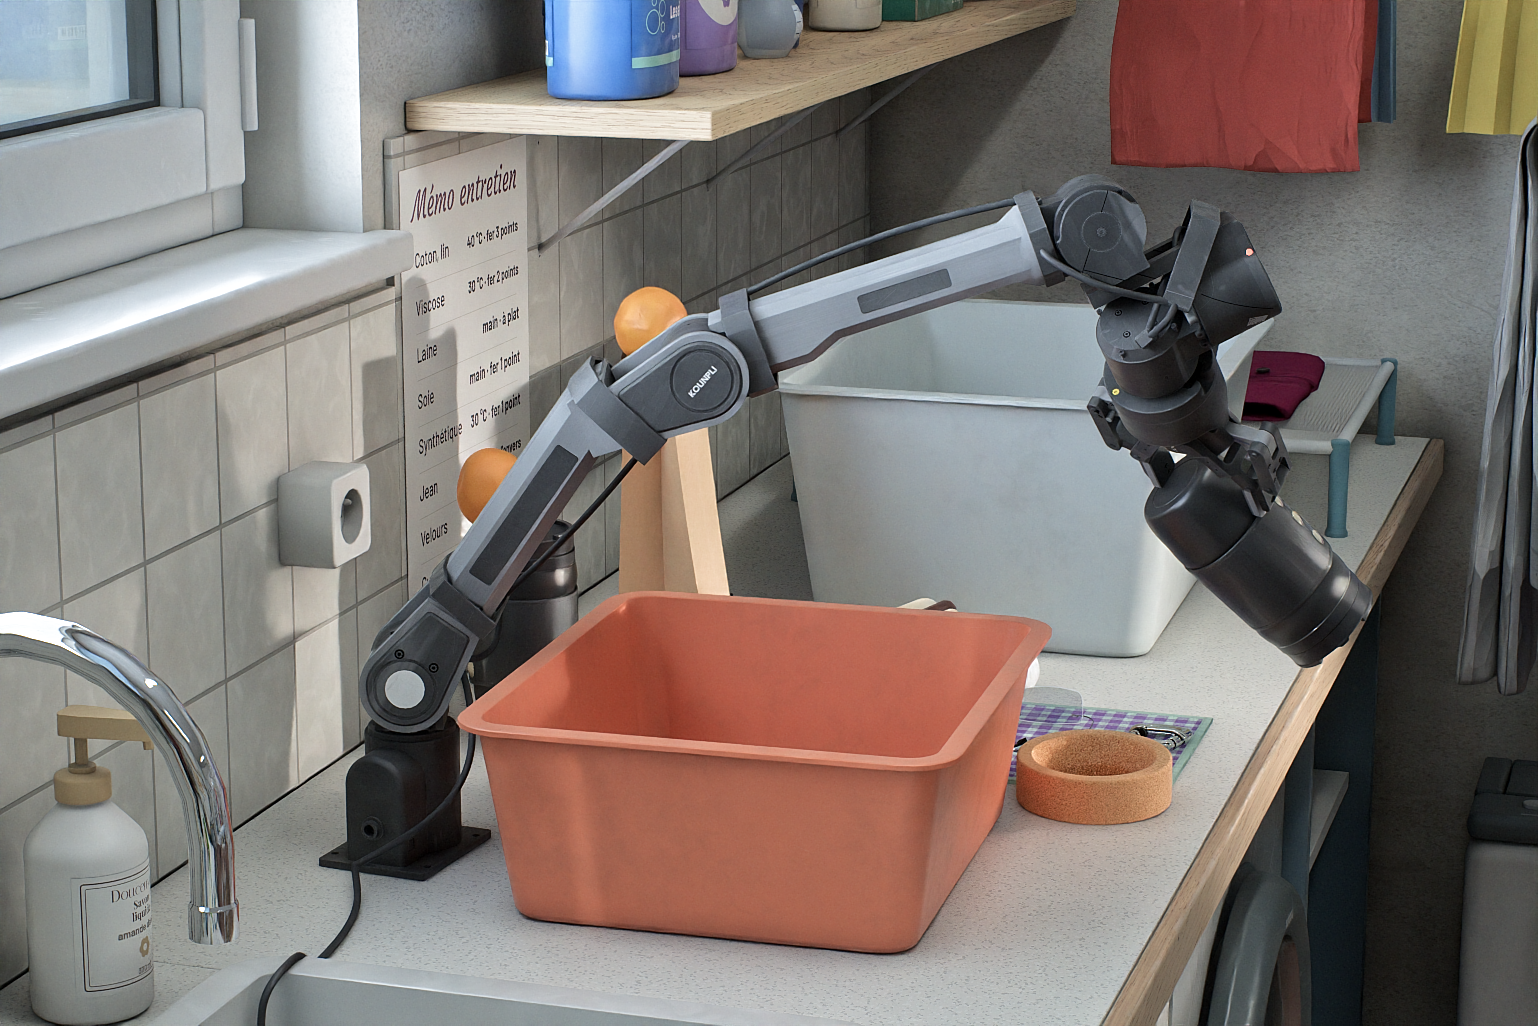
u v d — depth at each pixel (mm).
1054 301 3701
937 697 2317
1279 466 2250
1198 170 3621
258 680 2291
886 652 2324
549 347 2791
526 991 1932
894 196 3731
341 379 2389
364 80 2410
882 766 1973
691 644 2361
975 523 2699
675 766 2024
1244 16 3233
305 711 2369
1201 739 2484
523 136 2698
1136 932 2077
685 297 3131
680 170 3090
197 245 2364
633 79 2474
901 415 2685
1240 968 2766
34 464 1973
